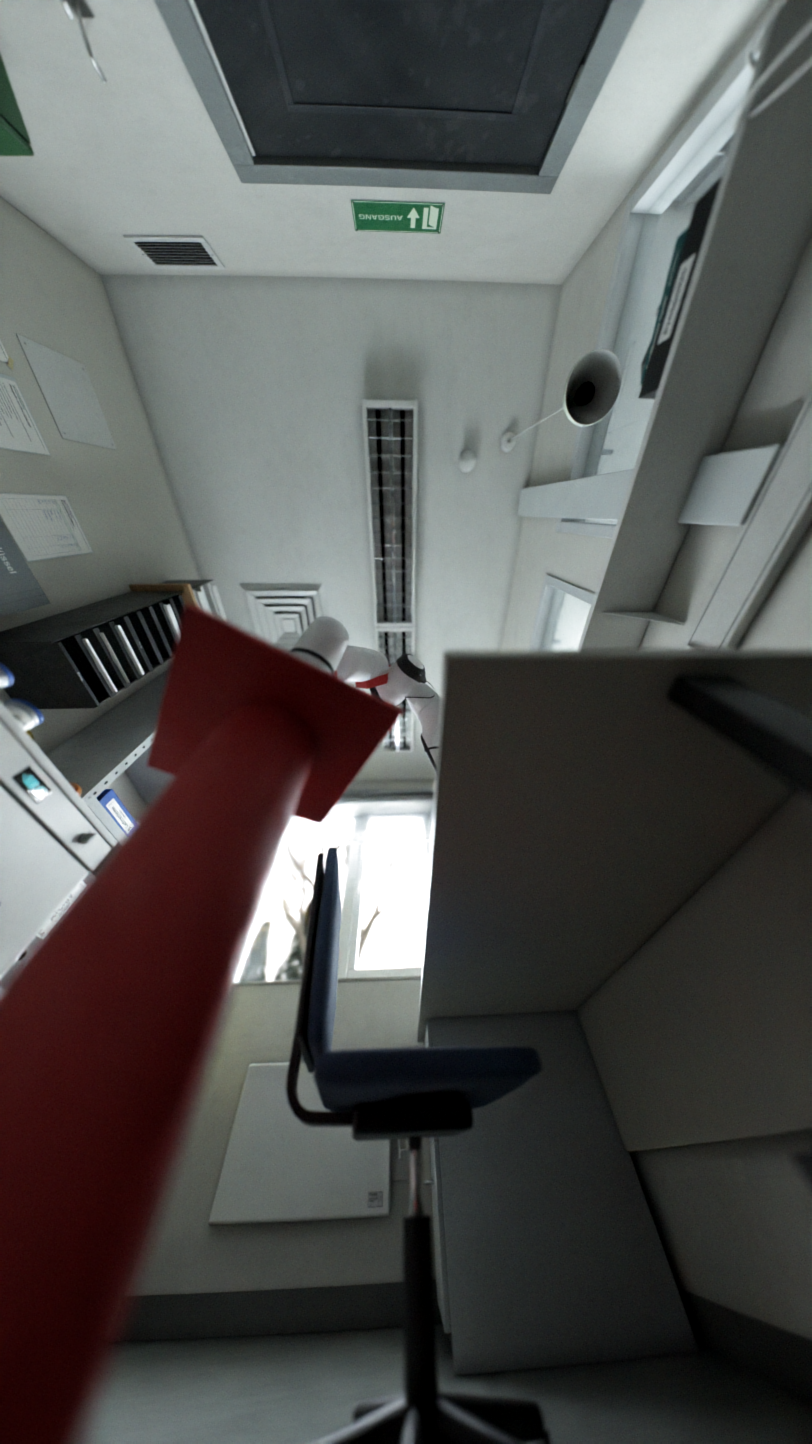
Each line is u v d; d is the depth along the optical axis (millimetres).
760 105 502
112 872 265
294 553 2109
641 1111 1008
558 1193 1010
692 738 523
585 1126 1126
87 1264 145
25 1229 138
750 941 687
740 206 569
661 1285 880
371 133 897
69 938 222
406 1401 431
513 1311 851
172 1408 709
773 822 643
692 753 542
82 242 1255
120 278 1440
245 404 1698
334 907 818
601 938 965
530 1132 1115
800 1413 579
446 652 441
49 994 194
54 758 1177
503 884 763
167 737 528
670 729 510
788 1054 616
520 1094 1191
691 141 829
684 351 674
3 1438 112
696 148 845
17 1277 131
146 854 276
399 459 1843
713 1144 810
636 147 916
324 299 1502
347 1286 1122
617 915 880
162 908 247
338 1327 1061
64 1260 140
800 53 484
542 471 1743
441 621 2400
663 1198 969
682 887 805
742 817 649
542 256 1333
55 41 697
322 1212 1208
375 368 1639
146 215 1143
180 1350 968
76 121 852
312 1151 1330
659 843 690
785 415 643
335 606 2311
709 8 646
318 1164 1302
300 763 469
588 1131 1116
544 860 711
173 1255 1170
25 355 1137
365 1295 1109
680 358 680
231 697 490
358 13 668
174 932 240
